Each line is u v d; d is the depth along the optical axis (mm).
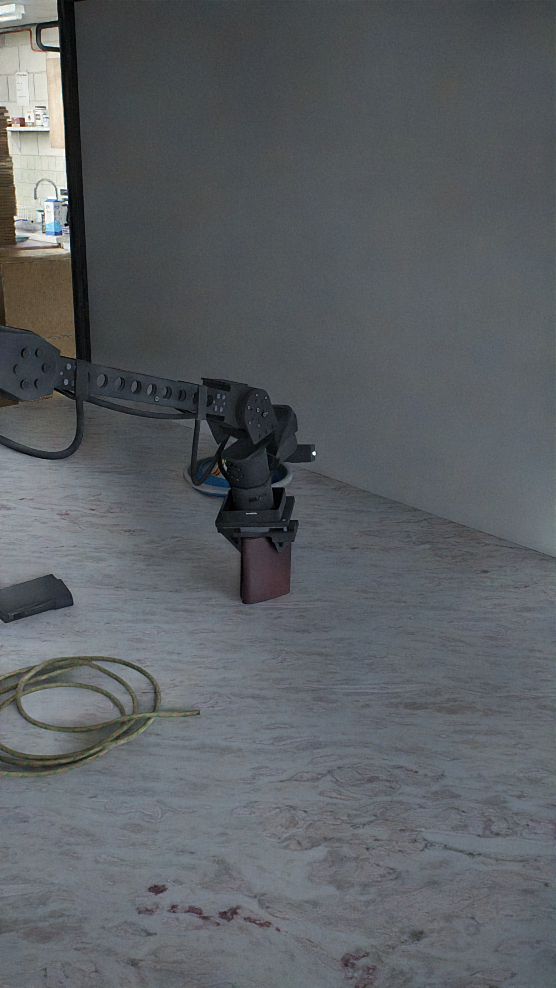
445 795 954
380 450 1757
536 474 1517
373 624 1297
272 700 1111
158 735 1040
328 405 1831
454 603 1363
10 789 947
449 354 1589
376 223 1639
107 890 821
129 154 2114
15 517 1637
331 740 1039
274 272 1856
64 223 6686
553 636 1276
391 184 1596
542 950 771
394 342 1672
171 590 1381
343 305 1741
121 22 2026
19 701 1083
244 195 1868
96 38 2104
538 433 1496
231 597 1364
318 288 1778
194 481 1189
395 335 1666
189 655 1205
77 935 774
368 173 1627
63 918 790
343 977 741
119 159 2145
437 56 1473
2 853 861
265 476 1257
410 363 1656
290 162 1756
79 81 2190
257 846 878
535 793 960
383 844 884
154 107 2011
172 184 2026
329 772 985
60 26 2145
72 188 2262
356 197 1659
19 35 7115
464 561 1505
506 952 768
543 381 1468
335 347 1781
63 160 7081
